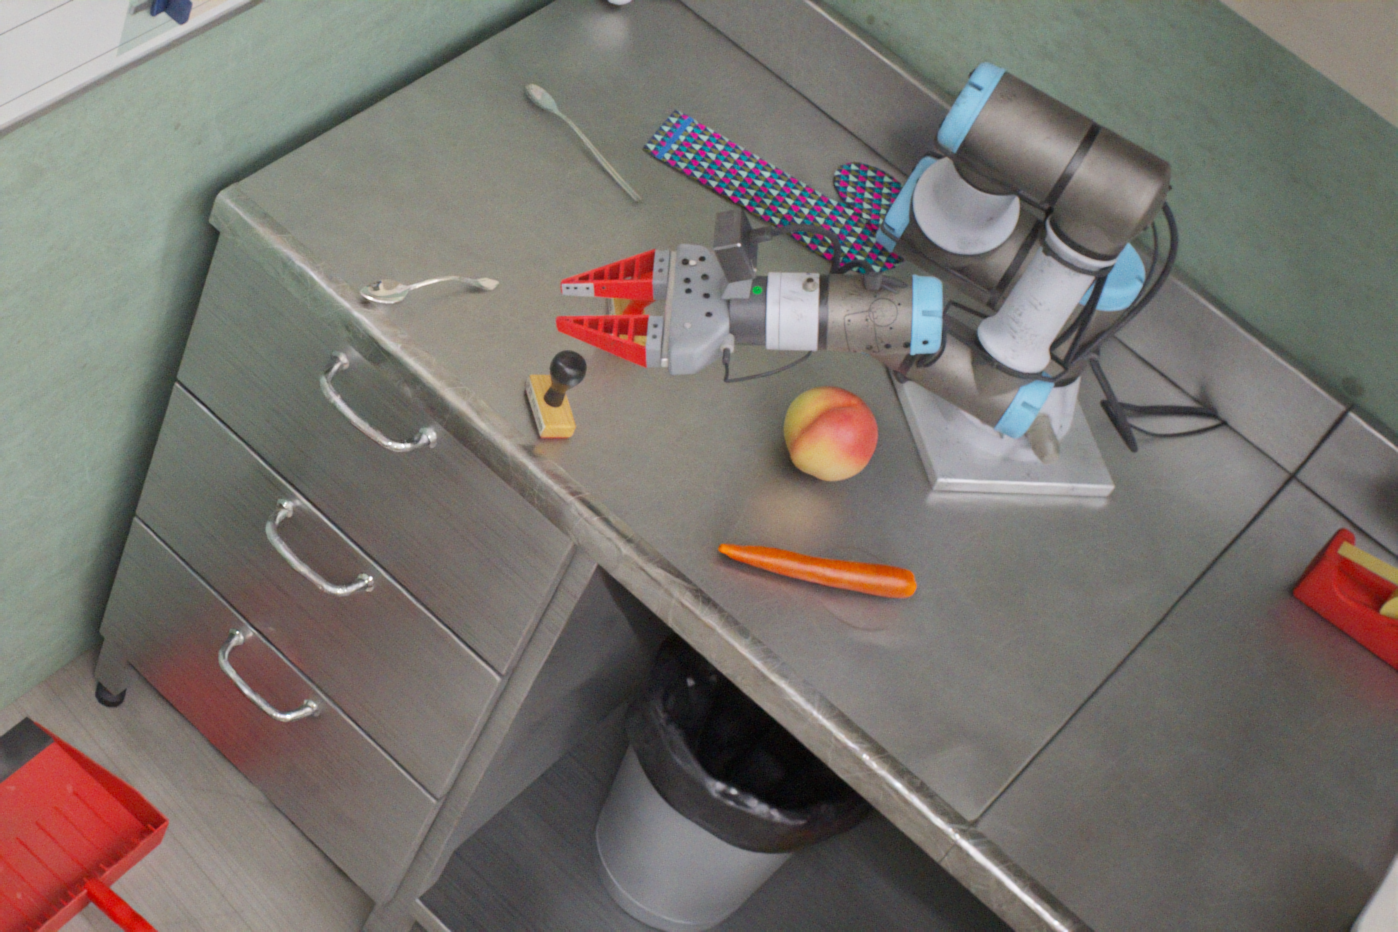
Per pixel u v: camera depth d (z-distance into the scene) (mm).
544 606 2244
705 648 2087
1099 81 2341
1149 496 2292
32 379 2332
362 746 2523
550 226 2338
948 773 2024
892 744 2030
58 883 2726
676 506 2145
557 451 2154
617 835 2627
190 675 2687
